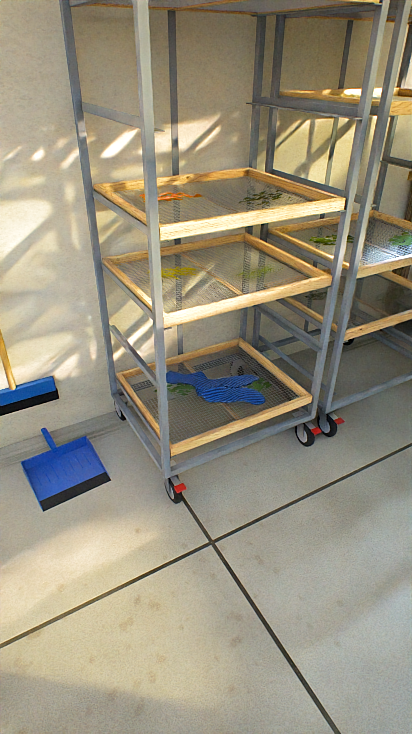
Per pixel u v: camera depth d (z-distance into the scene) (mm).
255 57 1466
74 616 1243
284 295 1359
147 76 884
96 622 1230
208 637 1201
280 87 1617
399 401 2031
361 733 1033
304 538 1450
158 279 1115
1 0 1144
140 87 894
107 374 1850
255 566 1369
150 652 1170
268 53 1537
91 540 1437
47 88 1280
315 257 1606
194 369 1852
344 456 1749
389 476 1668
